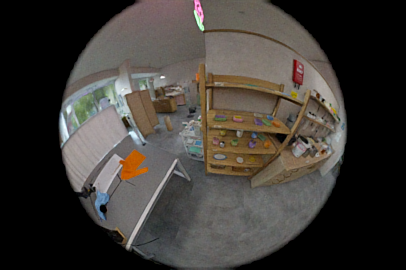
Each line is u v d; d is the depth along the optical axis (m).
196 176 1.204
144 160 0.586
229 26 0.750
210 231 0.388
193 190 0.979
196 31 1.079
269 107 0.646
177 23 0.614
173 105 4.055
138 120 1.829
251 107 0.721
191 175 1.222
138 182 0.384
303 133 0.582
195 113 3.869
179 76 4.486
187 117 3.458
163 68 4.214
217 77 0.630
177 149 1.798
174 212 0.633
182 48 2.123
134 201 0.240
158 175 0.476
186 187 1.021
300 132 0.606
